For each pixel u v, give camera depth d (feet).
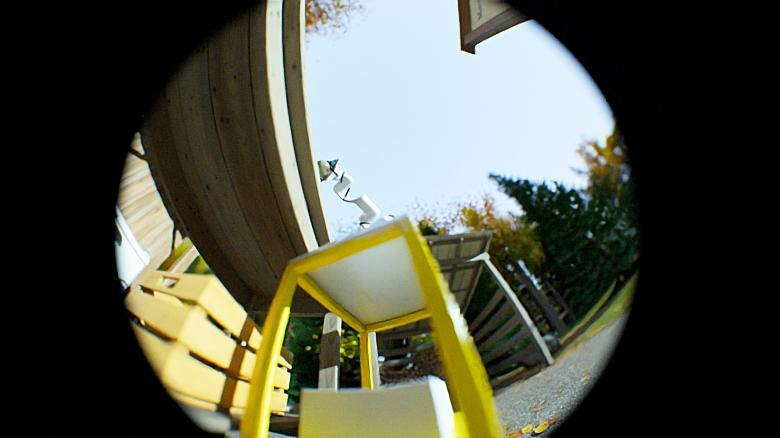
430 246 8.377
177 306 0.443
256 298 2.329
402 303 1.753
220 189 1.300
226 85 0.756
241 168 1.235
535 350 4.342
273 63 0.660
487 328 8.084
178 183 1.014
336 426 0.458
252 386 0.488
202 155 1.048
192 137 0.908
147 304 0.364
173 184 0.946
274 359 0.669
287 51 0.734
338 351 1.796
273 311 0.876
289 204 1.225
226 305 0.705
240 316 0.807
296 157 1.283
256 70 0.766
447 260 8.717
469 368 0.359
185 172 1.077
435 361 8.948
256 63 0.727
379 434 0.400
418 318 1.855
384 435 0.392
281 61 0.743
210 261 1.517
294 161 1.240
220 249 1.728
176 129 0.784
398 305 1.770
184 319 0.408
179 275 0.602
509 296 6.287
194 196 1.260
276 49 0.629
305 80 0.958
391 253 1.293
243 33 0.506
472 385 0.317
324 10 9.442
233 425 0.297
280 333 0.806
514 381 4.439
